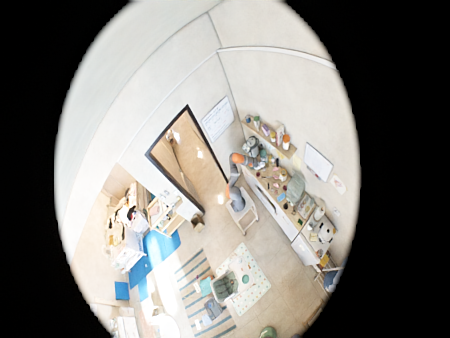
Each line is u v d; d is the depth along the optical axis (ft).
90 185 4.543
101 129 3.928
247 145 7.266
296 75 2.600
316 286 4.493
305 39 1.639
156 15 0.875
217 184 11.910
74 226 4.634
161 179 7.460
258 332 5.056
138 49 1.556
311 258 4.104
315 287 4.506
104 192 16.633
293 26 1.678
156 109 5.456
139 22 0.713
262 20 2.289
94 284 7.834
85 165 4.036
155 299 9.413
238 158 5.783
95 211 13.287
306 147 3.789
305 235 4.421
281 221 6.596
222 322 6.387
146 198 15.389
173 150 18.475
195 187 13.157
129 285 11.640
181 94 5.699
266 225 8.116
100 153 4.307
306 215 4.723
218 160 9.038
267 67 3.451
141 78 3.964
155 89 4.469
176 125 22.294
